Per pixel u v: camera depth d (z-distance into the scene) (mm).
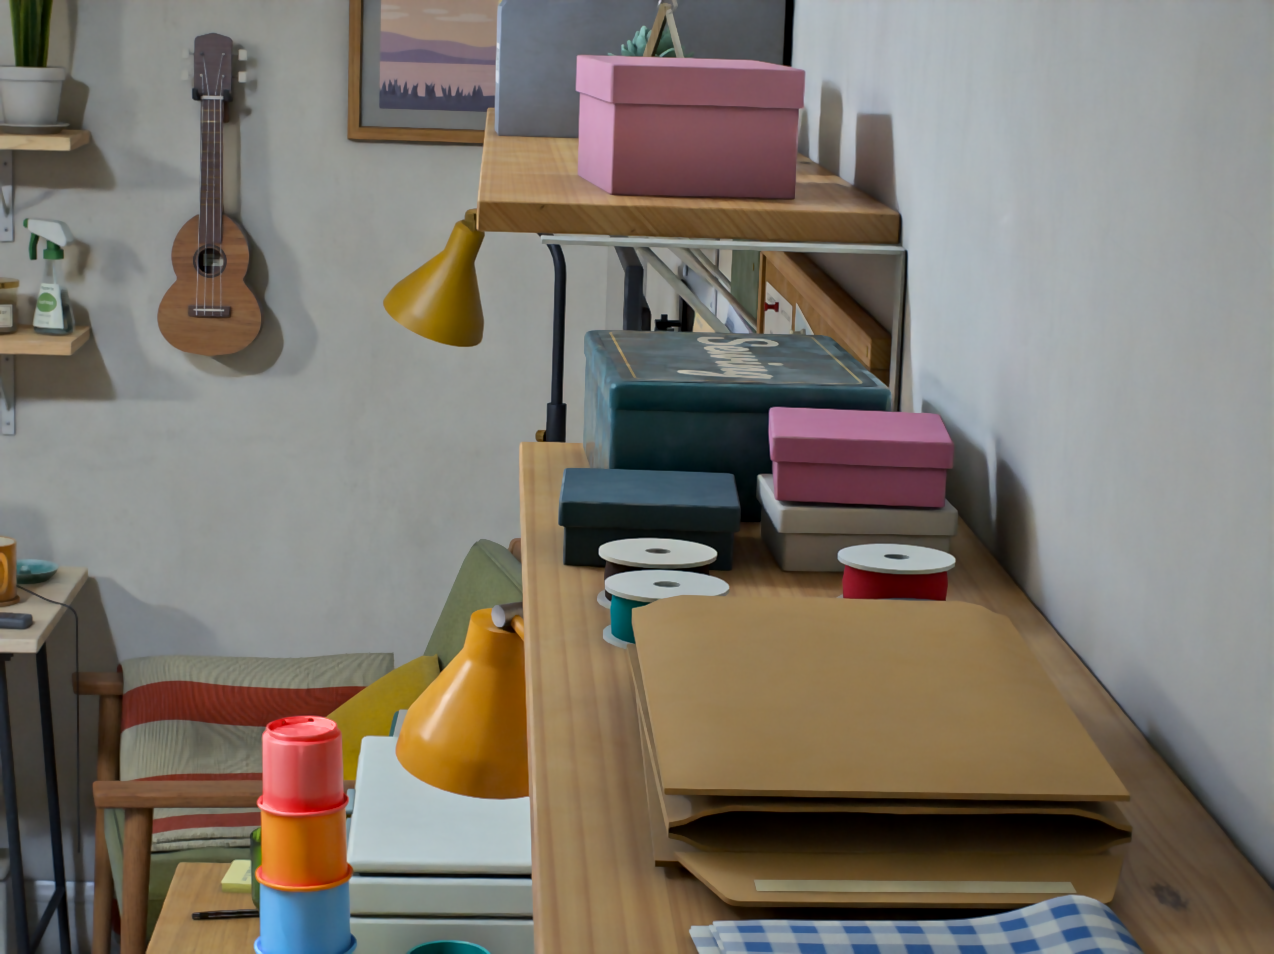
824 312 1897
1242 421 892
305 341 4424
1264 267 871
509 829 2593
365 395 4447
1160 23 1016
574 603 1186
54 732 4533
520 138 2262
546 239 1614
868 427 1285
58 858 4451
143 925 3771
